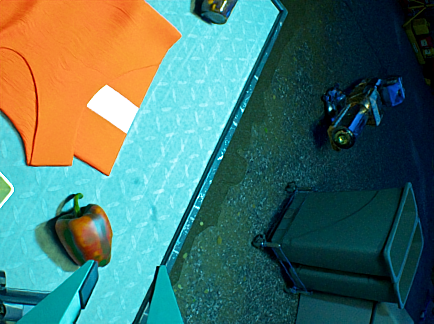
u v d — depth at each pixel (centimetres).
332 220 205.5
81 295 17.8
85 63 55.7
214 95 75.6
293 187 248.1
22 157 49.5
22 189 49.3
